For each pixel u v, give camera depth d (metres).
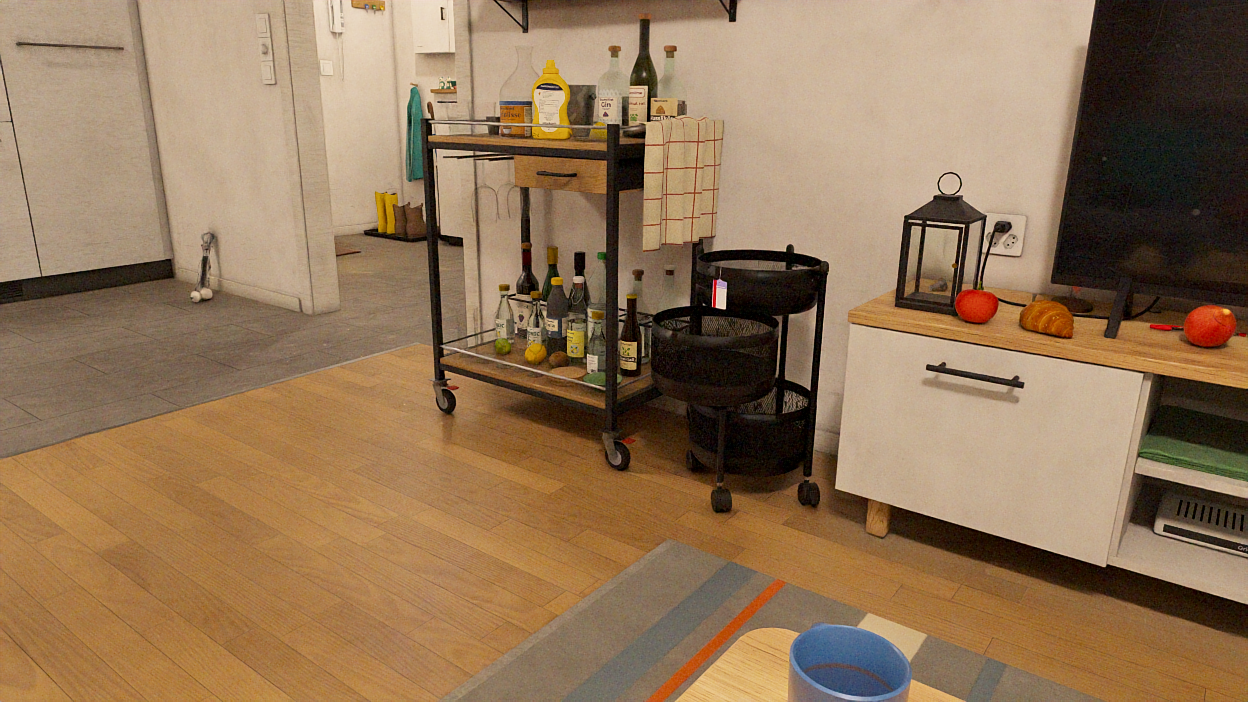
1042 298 1.780
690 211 2.050
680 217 1.998
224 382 2.735
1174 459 1.430
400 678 1.347
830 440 2.209
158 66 3.927
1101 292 1.759
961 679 1.350
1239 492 1.359
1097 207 1.533
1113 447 1.428
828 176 2.064
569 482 2.043
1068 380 1.447
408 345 3.160
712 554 1.715
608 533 1.805
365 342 3.198
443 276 4.399
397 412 2.488
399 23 5.646
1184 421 1.597
